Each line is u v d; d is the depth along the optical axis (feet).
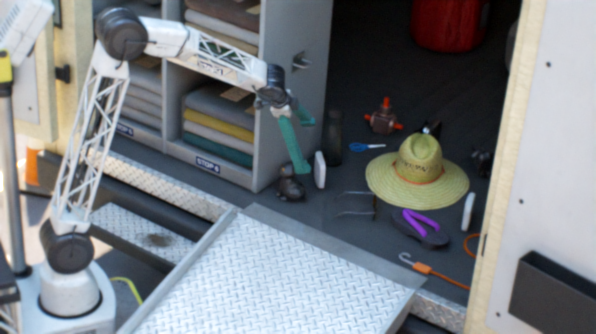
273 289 10.850
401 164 12.235
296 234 11.356
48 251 10.289
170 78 12.197
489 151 12.535
